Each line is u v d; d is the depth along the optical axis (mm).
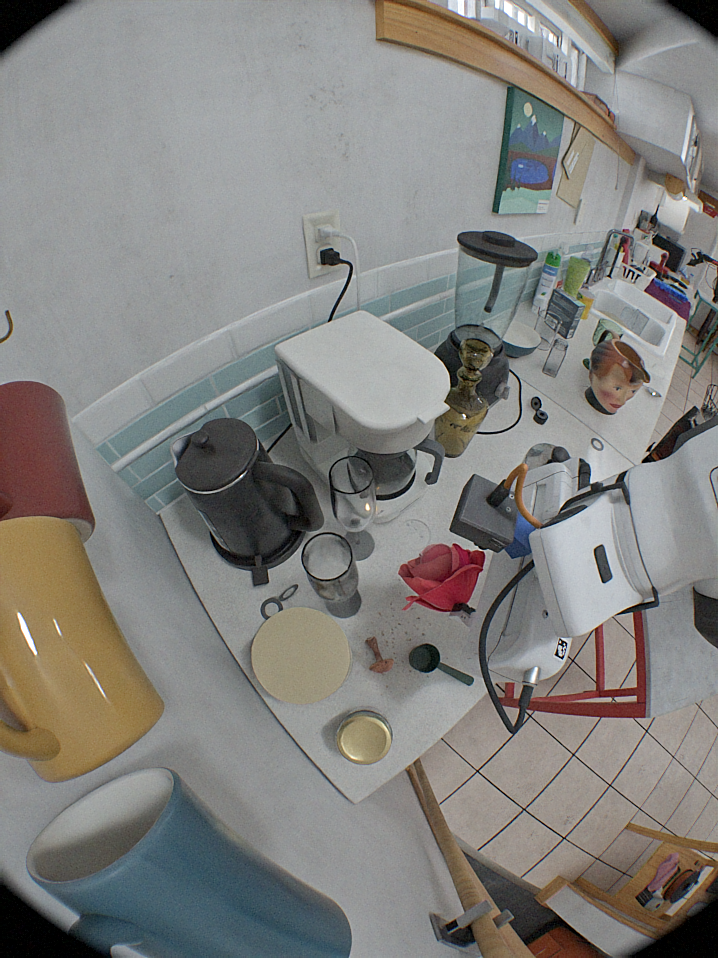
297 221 414
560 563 145
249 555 495
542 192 675
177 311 392
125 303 329
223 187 308
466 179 533
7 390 116
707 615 142
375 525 574
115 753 63
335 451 608
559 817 705
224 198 321
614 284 1380
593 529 153
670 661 385
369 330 471
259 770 233
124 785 68
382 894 134
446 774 911
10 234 153
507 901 443
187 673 278
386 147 390
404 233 557
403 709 399
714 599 138
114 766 97
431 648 438
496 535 208
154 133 195
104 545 287
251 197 343
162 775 72
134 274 312
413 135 393
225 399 539
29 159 107
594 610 138
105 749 61
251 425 628
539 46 274
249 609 486
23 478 112
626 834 527
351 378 405
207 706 260
